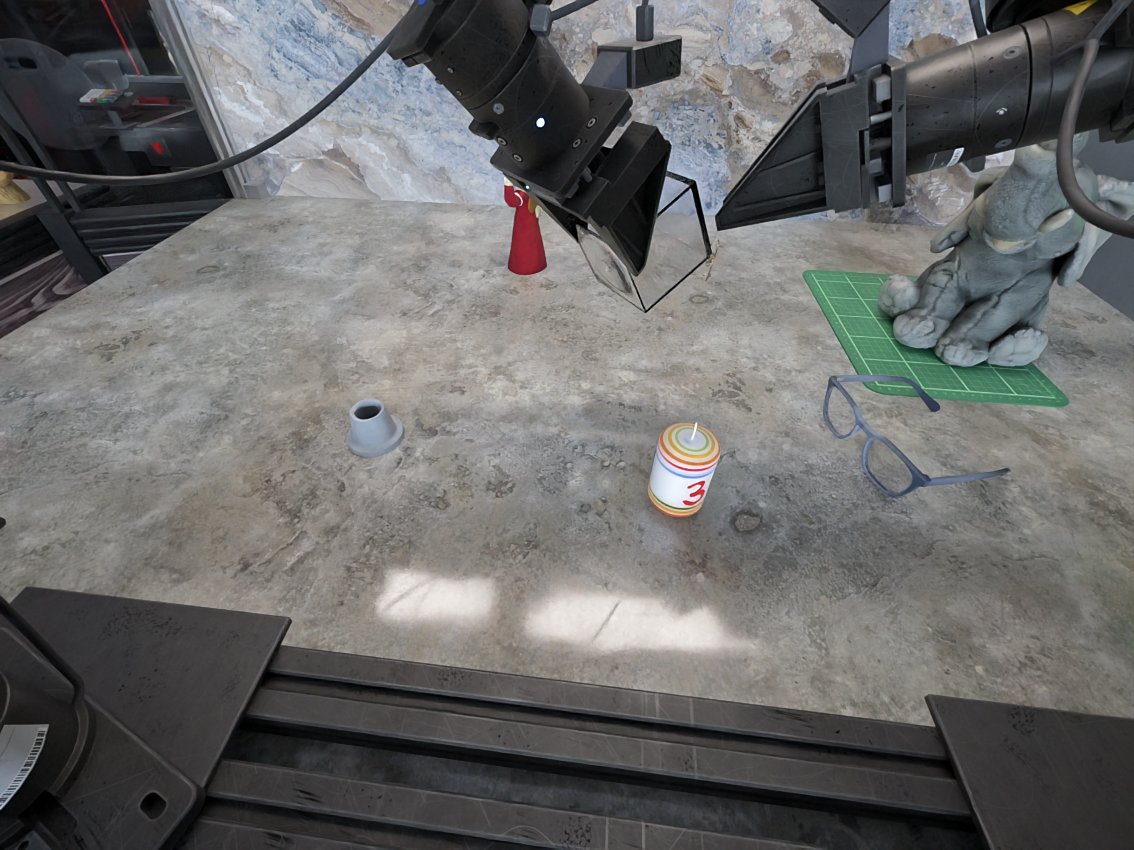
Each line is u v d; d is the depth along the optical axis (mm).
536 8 257
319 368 577
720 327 645
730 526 417
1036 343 537
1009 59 246
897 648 344
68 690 271
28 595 322
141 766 246
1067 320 662
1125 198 479
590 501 436
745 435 498
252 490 444
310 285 724
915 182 854
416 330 637
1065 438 497
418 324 647
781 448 485
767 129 825
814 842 268
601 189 298
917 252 816
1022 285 527
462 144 896
